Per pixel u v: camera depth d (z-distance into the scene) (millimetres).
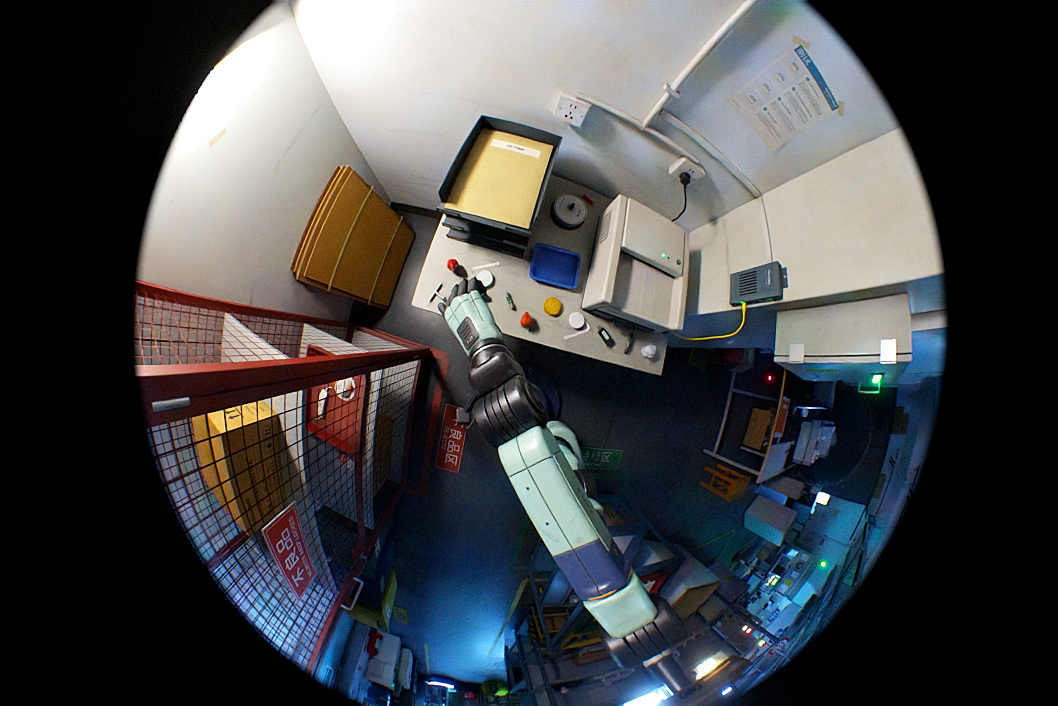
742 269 576
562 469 234
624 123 503
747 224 557
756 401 1986
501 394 272
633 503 1571
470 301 356
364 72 331
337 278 826
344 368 464
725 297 639
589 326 784
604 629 128
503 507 1370
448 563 1226
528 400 264
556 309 751
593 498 447
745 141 358
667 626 97
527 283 751
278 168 337
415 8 168
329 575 252
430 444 1311
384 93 445
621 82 375
